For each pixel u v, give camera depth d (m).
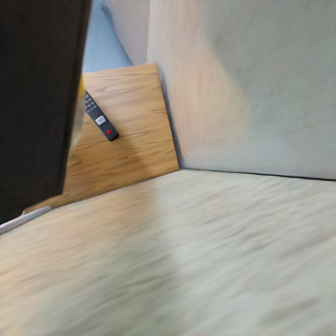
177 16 0.185
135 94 0.285
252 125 0.122
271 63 0.094
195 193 0.131
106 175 0.309
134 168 0.321
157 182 0.258
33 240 0.128
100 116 0.264
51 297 0.054
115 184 0.319
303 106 0.084
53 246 0.101
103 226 0.113
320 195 0.071
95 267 0.064
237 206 0.084
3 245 0.138
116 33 0.639
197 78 0.183
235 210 0.080
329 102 0.073
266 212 0.069
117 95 0.278
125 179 0.322
